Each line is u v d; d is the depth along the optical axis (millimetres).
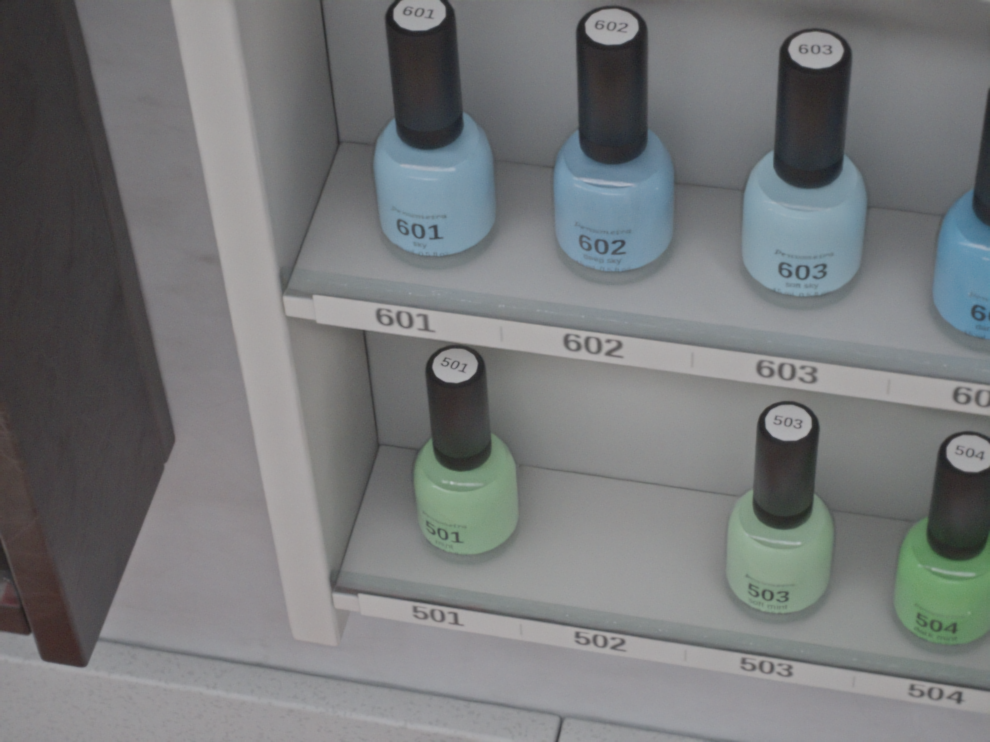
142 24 680
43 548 716
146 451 792
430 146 619
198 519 859
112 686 924
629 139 608
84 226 707
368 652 900
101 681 923
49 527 713
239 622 904
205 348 784
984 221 593
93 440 740
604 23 591
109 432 754
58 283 693
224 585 887
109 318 739
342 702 907
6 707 955
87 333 722
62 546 726
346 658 907
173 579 892
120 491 772
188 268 756
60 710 947
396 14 597
